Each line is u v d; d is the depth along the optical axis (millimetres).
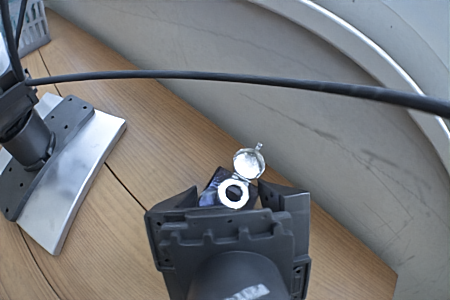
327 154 205
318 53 144
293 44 154
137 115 254
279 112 217
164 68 304
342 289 167
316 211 231
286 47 161
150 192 199
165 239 99
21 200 121
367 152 164
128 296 130
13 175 129
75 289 113
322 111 178
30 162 136
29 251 112
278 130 235
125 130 235
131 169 208
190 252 93
